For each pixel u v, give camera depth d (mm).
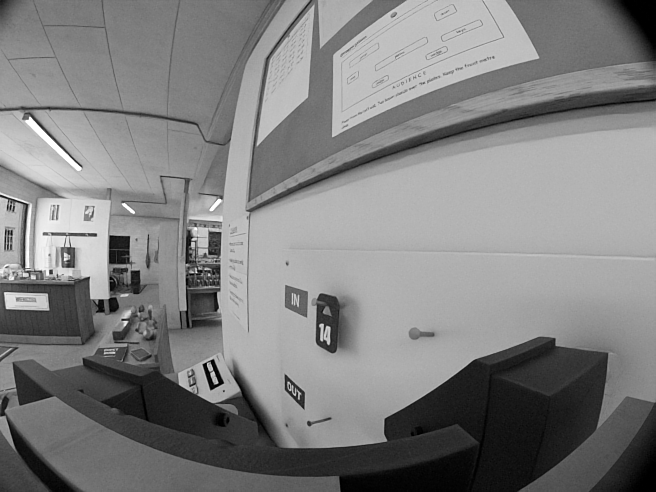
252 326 459
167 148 1899
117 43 529
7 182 1108
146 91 989
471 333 104
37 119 714
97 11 295
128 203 4152
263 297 402
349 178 215
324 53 232
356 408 179
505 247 98
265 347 397
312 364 243
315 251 242
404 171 160
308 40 269
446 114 111
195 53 787
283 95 336
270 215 380
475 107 93
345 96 199
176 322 2952
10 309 1040
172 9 468
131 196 3589
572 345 53
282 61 355
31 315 1256
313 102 254
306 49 273
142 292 5070
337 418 200
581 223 58
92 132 1229
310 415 244
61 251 2290
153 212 5527
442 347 119
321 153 238
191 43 709
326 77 229
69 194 2729
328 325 195
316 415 233
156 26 531
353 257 193
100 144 1470
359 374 180
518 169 87
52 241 2192
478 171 110
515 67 65
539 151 74
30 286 1275
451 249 130
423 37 112
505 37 61
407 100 138
